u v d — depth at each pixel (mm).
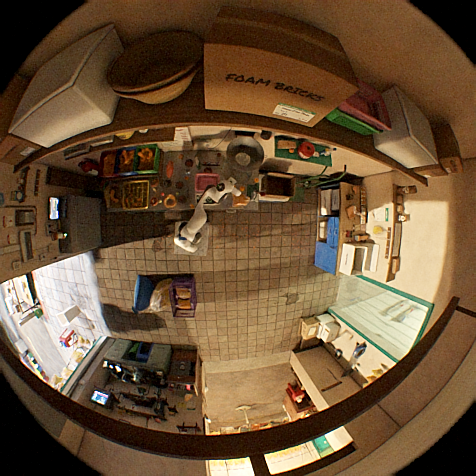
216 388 2996
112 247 2310
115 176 1422
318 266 2834
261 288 2909
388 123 488
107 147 833
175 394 1851
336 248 2357
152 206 1676
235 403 3187
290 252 2949
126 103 418
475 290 471
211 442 184
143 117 447
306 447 2021
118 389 1500
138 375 1699
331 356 2819
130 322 2472
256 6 192
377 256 2103
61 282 2040
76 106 231
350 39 261
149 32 236
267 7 194
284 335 3141
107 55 197
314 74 284
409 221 1540
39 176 852
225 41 207
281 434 214
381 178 1967
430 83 227
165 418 1240
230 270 2764
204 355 2835
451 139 371
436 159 483
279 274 2950
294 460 1570
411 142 460
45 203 1050
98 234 2093
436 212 1109
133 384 1770
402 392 900
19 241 604
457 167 436
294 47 237
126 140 863
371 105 540
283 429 231
